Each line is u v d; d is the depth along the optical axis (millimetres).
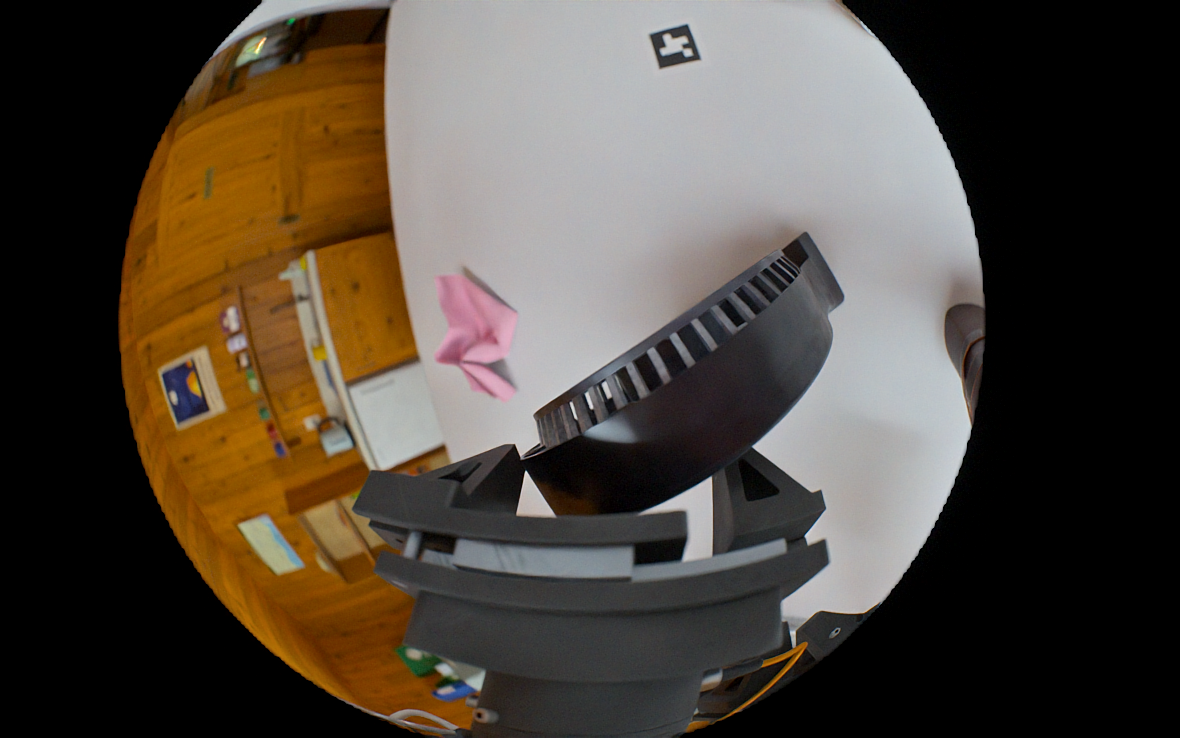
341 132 1588
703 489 309
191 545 517
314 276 1435
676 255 275
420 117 505
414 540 74
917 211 110
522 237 402
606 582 55
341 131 1586
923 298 122
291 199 1453
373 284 1671
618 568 60
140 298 760
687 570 59
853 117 127
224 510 1262
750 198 214
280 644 662
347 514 2044
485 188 426
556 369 422
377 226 2139
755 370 89
